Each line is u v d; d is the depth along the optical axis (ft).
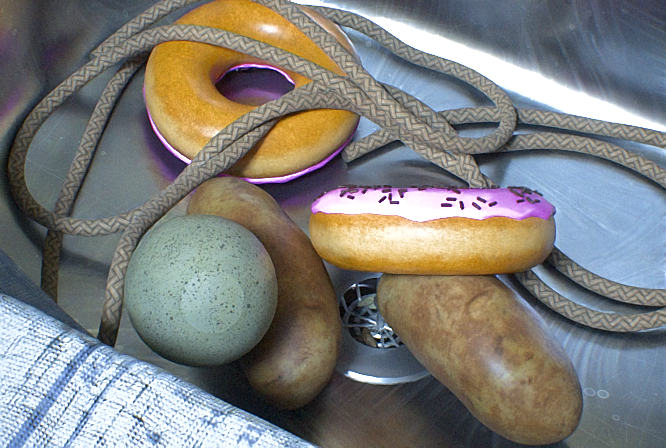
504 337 2.140
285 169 2.467
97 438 1.616
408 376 2.319
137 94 2.619
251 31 2.577
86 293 2.374
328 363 2.202
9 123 2.506
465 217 2.133
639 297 2.388
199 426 1.642
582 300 2.410
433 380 2.317
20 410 1.626
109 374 1.671
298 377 2.177
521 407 2.128
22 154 2.479
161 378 1.677
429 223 2.128
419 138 2.440
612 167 2.565
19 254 2.408
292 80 2.608
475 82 2.623
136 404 1.644
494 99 2.591
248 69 2.666
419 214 2.126
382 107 2.437
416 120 2.431
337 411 2.275
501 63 2.644
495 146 2.484
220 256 1.999
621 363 2.338
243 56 2.597
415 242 2.131
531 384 2.126
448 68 2.643
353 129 2.528
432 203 2.136
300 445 1.639
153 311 2.004
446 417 2.277
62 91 2.541
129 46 2.545
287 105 2.409
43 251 2.395
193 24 2.556
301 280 2.220
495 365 2.128
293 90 2.451
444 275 2.212
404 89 2.651
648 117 2.578
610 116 2.598
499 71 2.647
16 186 2.438
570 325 2.381
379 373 2.319
